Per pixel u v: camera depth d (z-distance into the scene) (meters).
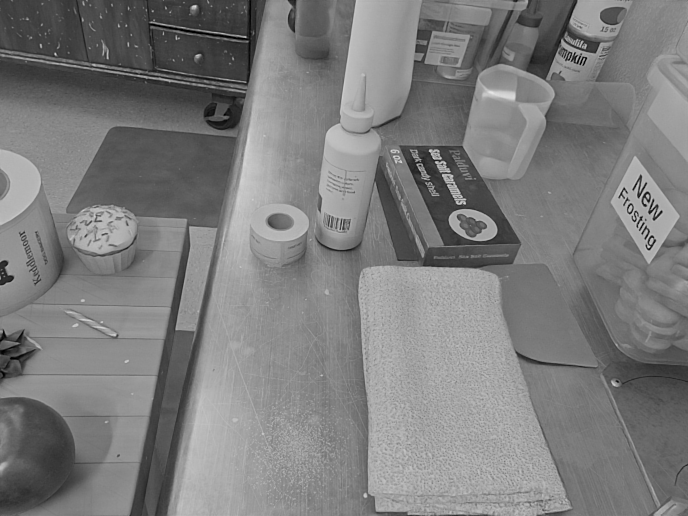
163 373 0.469
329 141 0.527
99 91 2.538
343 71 0.925
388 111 0.799
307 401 0.461
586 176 0.775
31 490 0.329
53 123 2.307
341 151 0.520
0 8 2.036
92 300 0.492
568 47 0.885
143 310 0.491
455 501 0.397
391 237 0.626
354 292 0.559
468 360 0.487
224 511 0.390
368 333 0.495
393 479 0.399
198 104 2.563
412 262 0.602
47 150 2.168
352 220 0.573
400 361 0.470
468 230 0.600
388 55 0.732
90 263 0.501
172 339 0.510
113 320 0.479
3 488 0.320
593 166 0.797
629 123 0.935
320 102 0.838
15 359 0.439
